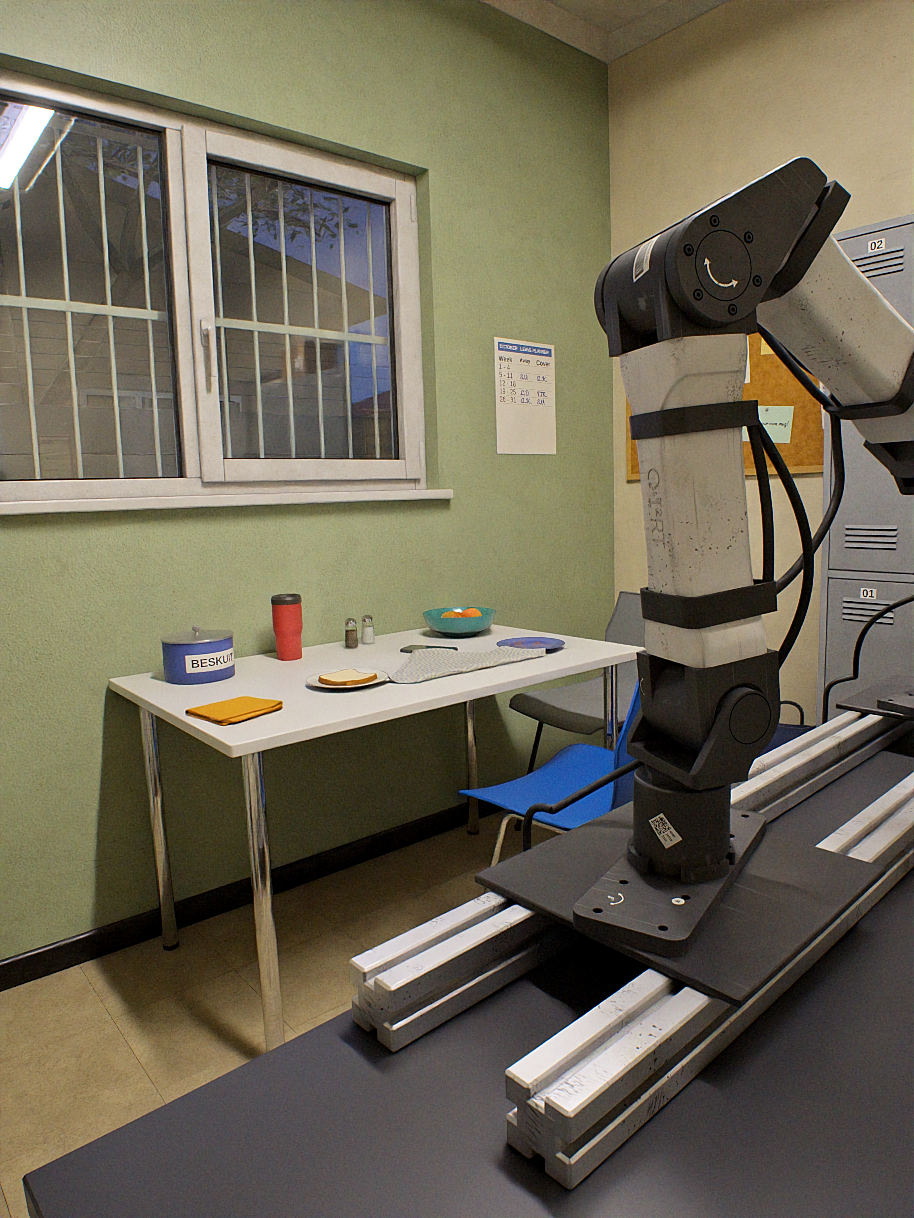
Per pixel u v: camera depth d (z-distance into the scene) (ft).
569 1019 1.474
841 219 7.833
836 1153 1.132
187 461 7.017
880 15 7.279
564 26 9.098
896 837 1.894
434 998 1.467
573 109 9.432
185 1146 1.188
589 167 9.691
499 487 9.168
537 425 9.461
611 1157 1.149
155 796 6.523
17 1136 4.641
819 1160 1.122
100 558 6.410
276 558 7.431
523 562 9.519
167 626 6.817
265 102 6.951
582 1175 1.104
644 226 9.640
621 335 1.590
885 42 7.282
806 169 1.457
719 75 8.633
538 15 8.840
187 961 6.541
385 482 8.401
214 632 6.497
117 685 6.276
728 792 1.640
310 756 7.847
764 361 8.593
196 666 6.164
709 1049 1.328
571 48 9.327
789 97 8.068
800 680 8.759
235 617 7.216
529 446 9.405
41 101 6.042
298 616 6.999
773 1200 1.059
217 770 7.224
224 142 6.887
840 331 1.616
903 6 7.113
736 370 1.509
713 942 1.447
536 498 9.570
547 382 9.509
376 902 7.469
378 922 7.108
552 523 9.785
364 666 6.683
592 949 1.705
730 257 1.420
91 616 6.402
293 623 6.964
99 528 6.385
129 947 6.762
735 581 1.588
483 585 9.136
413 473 8.537
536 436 9.465
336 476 7.930
